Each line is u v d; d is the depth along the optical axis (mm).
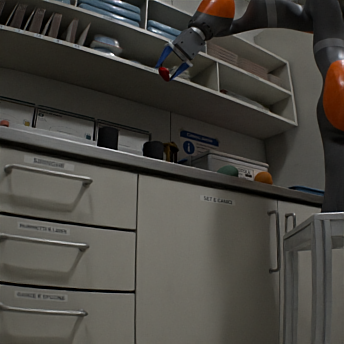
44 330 795
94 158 980
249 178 1443
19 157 869
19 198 846
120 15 1537
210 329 1055
